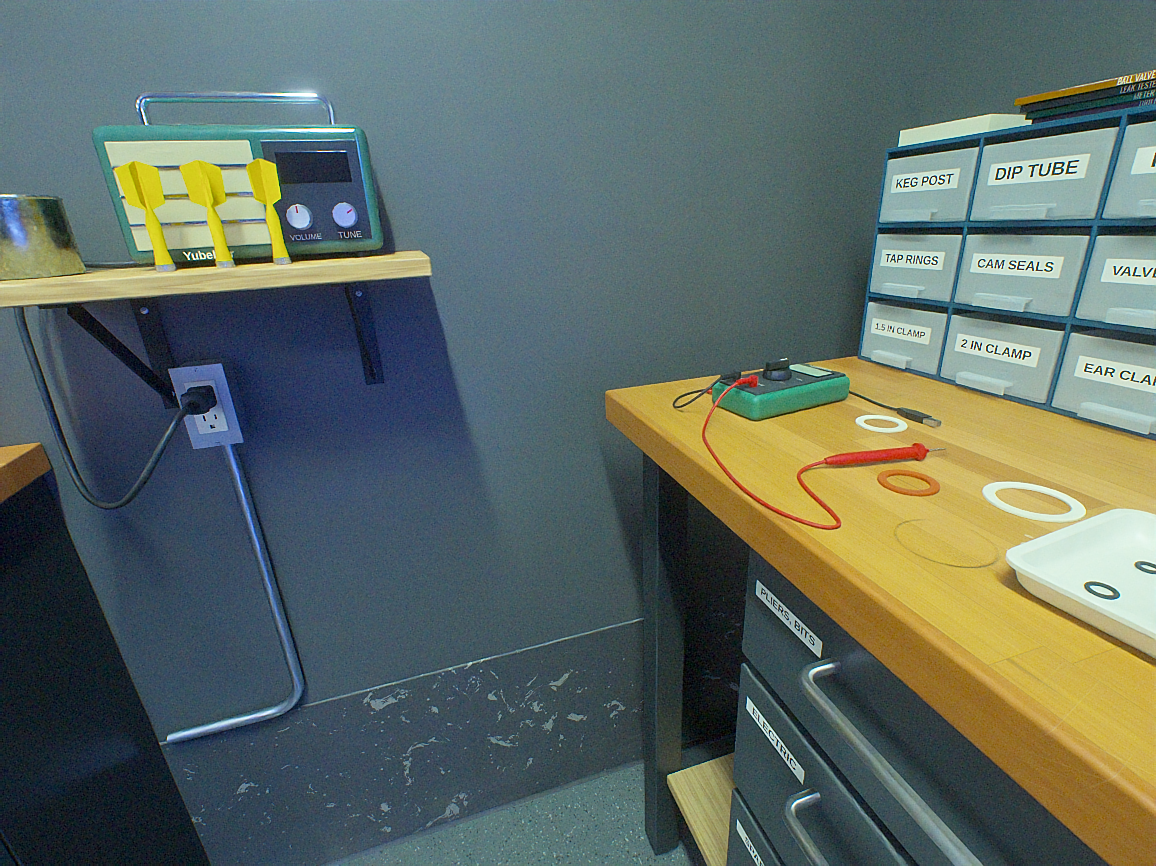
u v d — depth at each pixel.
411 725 0.998
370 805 1.030
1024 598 0.330
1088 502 0.430
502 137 0.734
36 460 0.675
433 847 1.065
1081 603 0.303
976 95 0.818
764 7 0.780
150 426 0.721
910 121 0.906
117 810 0.743
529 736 1.093
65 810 0.651
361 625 0.907
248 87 0.638
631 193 0.809
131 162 0.497
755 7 0.776
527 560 0.962
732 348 0.946
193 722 0.875
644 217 0.826
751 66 0.801
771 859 0.551
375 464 0.827
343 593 0.879
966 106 0.835
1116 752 0.236
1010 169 0.613
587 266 0.825
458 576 0.932
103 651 0.765
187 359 0.709
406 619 0.929
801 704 0.462
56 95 0.592
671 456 0.594
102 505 0.619
